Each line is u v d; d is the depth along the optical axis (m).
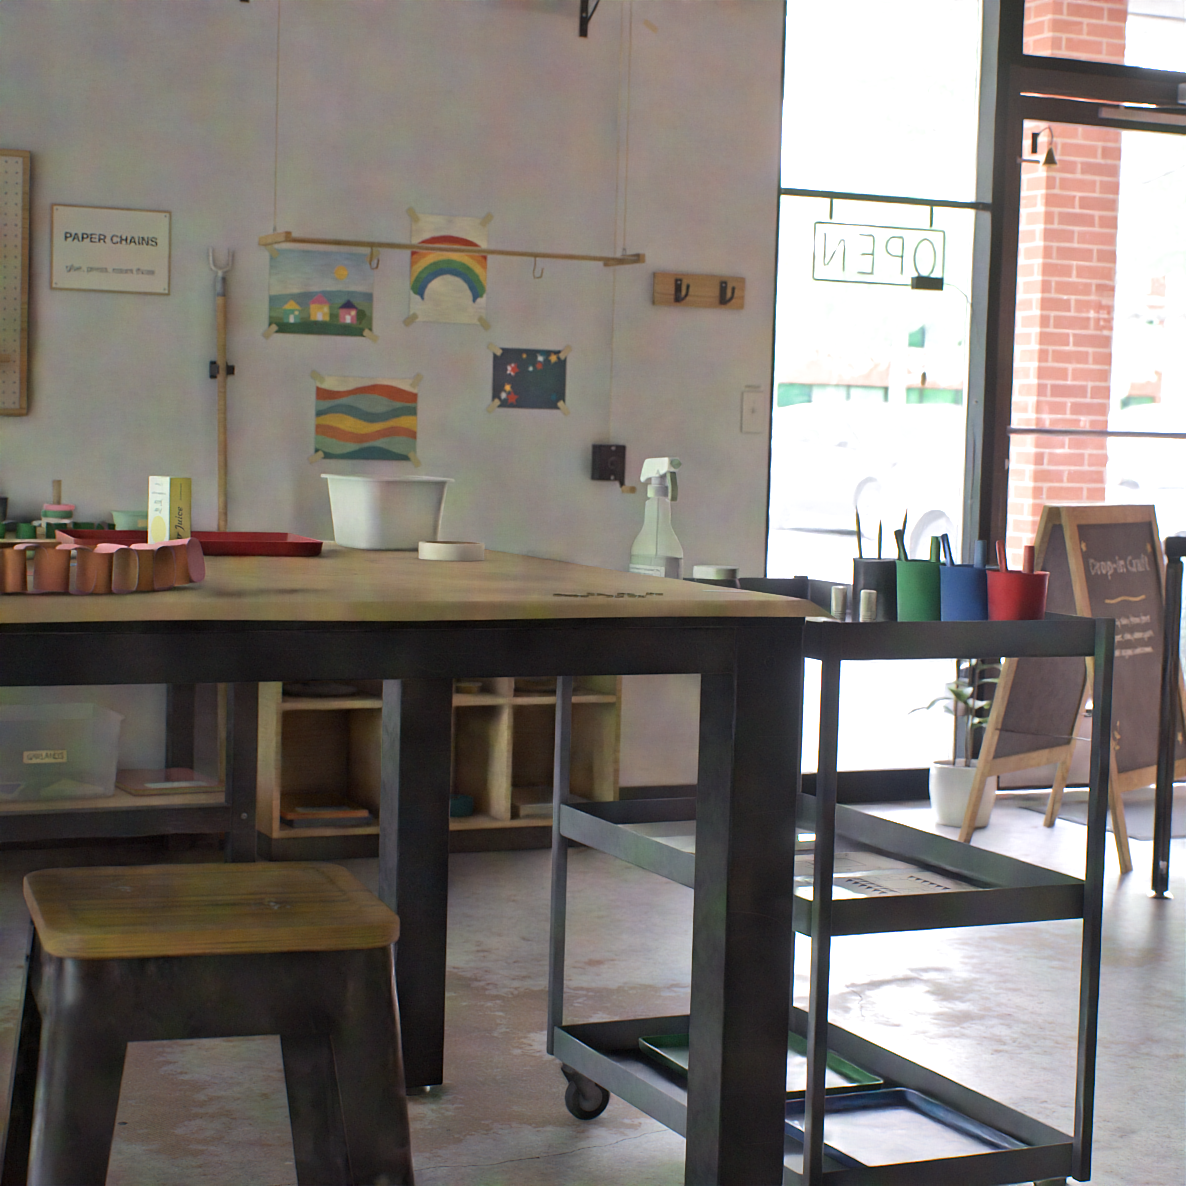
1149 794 7.427
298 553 3.367
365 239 6.194
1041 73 7.111
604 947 5.032
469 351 6.339
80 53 5.853
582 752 6.378
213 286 6.036
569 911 5.394
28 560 3.118
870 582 3.496
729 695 2.792
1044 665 6.418
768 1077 2.840
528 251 5.960
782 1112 2.852
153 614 2.462
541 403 6.435
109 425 5.953
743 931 2.810
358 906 2.209
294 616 2.522
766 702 2.800
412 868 3.841
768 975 2.829
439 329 6.298
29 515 5.888
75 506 5.933
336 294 6.171
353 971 2.133
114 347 5.943
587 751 6.349
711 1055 2.837
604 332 6.498
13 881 5.552
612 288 6.498
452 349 6.318
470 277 6.322
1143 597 6.410
